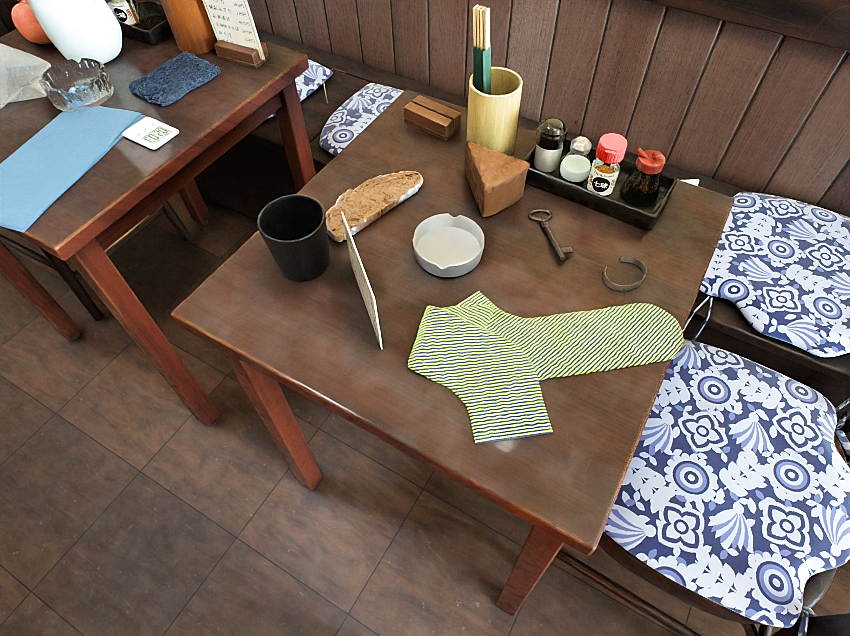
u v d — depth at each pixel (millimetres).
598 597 1186
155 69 1073
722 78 1138
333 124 1383
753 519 807
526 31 1279
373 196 864
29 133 984
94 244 908
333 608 1179
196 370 1515
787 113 1123
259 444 1391
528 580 885
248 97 1041
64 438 1405
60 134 978
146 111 1018
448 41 1401
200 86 1062
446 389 686
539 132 856
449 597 1189
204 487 1330
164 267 1727
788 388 928
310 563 1230
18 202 879
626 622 1159
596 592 1192
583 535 586
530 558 795
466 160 881
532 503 605
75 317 1620
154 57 1122
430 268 779
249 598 1191
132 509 1301
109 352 1550
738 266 1102
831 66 1029
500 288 776
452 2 1321
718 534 792
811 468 846
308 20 1584
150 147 951
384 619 1166
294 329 739
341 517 1287
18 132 986
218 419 1431
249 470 1353
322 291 775
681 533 793
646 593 1190
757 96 1129
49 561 1237
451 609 1176
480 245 811
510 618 1165
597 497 608
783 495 823
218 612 1176
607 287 775
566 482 618
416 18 1401
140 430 1415
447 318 723
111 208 880
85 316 1622
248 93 1048
